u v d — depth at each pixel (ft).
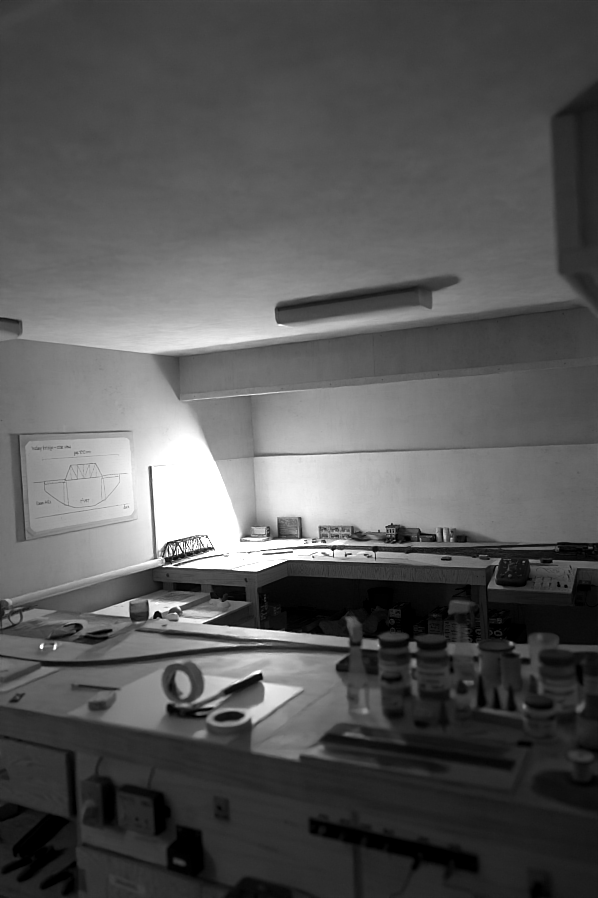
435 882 4.803
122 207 5.371
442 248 7.102
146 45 3.206
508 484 14.514
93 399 12.757
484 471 14.728
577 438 13.928
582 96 3.939
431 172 4.982
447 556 13.072
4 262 6.753
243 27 3.106
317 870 5.224
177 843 5.810
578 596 11.092
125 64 3.356
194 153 4.436
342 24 3.123
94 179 4.778
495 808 4.589
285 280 8.176
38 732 6.524
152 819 5.768
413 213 5.903
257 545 15.934
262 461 17.200
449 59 3.468
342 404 16.228
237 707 6.349
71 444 12.240
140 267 7.219
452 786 4.762
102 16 2.972
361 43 3.284
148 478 13.974
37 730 6.528
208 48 3.257
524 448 14.334
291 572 13.780
